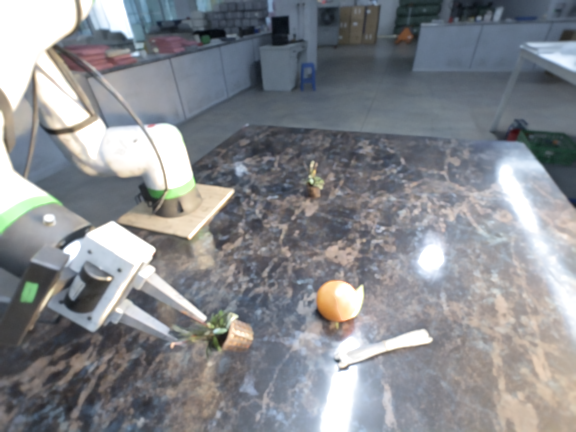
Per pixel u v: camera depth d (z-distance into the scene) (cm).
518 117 385.5
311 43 619.9
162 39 380.3
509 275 63.4
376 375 47.8
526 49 280.4
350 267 67.6
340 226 80.2
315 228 80.0
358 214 84.3
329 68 746.3
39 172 299.6
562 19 548.1
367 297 60.5
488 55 610.6
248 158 119.6
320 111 448.9
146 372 50.0
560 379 46.0
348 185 98.0
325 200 91.2
